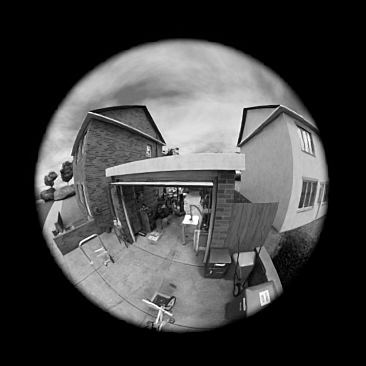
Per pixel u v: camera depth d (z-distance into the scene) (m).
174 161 1.245
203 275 1.303
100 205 2.527
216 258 1.139
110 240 2.156
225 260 1.051
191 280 1.199
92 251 1.336
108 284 0.633
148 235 2.856
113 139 2.883
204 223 2.087
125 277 1.031
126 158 3.837
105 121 2.183
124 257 1.646
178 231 3.181
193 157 1.155
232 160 1.004
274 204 0.958
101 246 1.721
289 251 0.392
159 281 1.148
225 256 1.136
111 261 1.340
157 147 6.359
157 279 1.196
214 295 0.729
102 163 2.582
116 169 1.697
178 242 2.563
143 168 1.433
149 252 2.044
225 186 1.194
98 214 2.383
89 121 1.621
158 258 1.859
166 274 1.365
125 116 3.127
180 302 0.652
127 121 3.362
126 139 3.621
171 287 1.018
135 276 1.151
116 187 1.972
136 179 1.823
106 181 2.845
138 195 2.952
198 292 0.870
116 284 0.740
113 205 2.857
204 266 1.567
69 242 0.838
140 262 1.620
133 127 3.883
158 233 2.800
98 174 2.452
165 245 2.408
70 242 0.879
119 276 0.992
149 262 1.678
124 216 2.191
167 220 4.038
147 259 1.770
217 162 1.071
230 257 1.083
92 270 0.734
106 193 2.847
